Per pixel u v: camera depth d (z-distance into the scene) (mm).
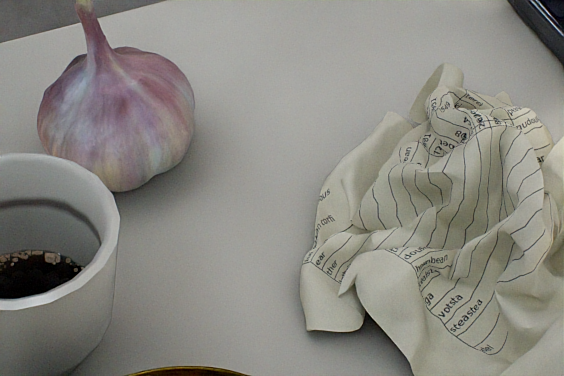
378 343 455
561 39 547
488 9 576
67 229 444
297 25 566
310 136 522
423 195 463
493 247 445
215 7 573
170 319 460
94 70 478
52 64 546
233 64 549
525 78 547
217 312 463
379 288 440
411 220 473
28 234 448
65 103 478
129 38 558
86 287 399
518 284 434
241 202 497
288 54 554
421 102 518
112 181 478
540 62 554
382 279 443
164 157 482
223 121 526
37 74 542
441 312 455
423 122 522
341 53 555
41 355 411
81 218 436
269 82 542
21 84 538
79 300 400
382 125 510
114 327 457
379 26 567
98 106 474
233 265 477
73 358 421
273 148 517
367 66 550
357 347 454
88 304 407
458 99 479
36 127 521
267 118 528
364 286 440
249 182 504
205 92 537
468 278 457
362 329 459
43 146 491
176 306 464
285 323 460
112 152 472
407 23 569
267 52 554
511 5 575
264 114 529
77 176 426
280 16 570
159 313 462
